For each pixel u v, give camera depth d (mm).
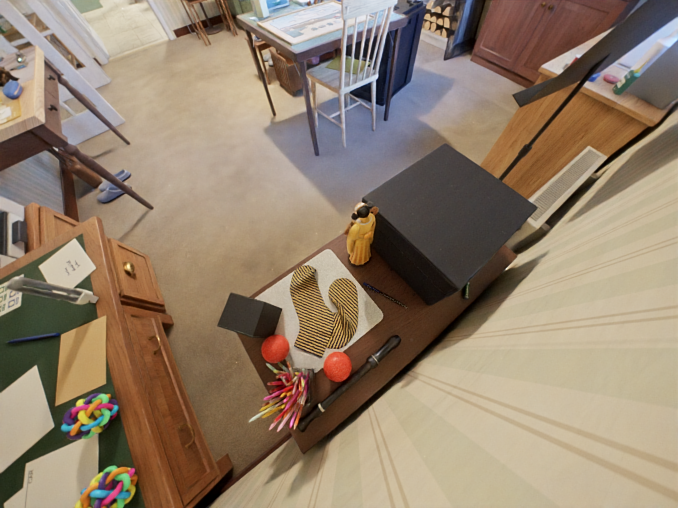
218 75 2375
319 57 2036
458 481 158
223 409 1008
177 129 1955
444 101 2020
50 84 1192
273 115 1970
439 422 248
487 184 526
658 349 129
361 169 1642
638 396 117
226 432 967
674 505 75
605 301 208
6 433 370
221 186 1615
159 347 930
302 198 1538
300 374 454
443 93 2082
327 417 487
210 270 1323
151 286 1180
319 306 591
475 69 2293
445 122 1877
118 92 2331
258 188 1592
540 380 187
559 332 224
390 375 522
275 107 2037
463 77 2217
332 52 2070
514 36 1933
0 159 902
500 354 281
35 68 1076
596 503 92
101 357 429
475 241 459
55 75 1318
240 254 1364
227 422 985
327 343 551
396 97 2057
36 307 480
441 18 2361
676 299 148
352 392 508
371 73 1435
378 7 1015
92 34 2617
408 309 589
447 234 467
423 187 524
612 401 125
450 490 156
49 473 343
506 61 2100
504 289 531
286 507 324
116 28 3301
